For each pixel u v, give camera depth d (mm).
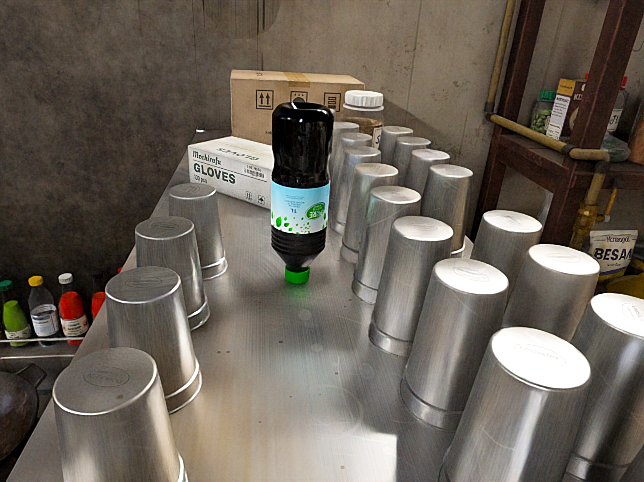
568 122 1136
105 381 245
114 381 246
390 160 792
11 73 1126
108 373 251
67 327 1341
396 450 337
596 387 303
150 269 354
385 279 424
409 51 1229
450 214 579
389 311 424
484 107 1324
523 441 248
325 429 350
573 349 264
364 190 556
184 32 1138
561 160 1080
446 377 341
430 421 359
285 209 481
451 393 345
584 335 309
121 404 232
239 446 331
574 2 1230
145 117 1212
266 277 549
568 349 263
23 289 1379
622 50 899
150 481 258
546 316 365
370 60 1225
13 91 1144
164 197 763
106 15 1100
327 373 406
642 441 313
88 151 1231
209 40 1153
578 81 1094
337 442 340
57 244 1332
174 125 1231
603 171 941
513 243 421
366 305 508
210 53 1166
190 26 1134
